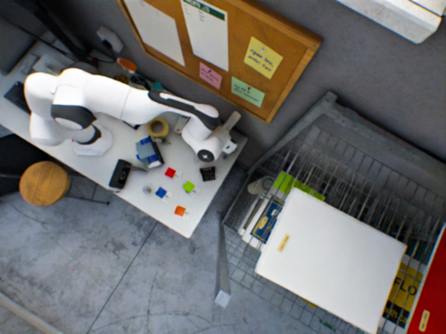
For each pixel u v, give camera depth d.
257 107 0.793
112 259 1.866
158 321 1.806
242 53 0.566
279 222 0.609
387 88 0.440
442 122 0.442
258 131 1.031
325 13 0.372
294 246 0.601
